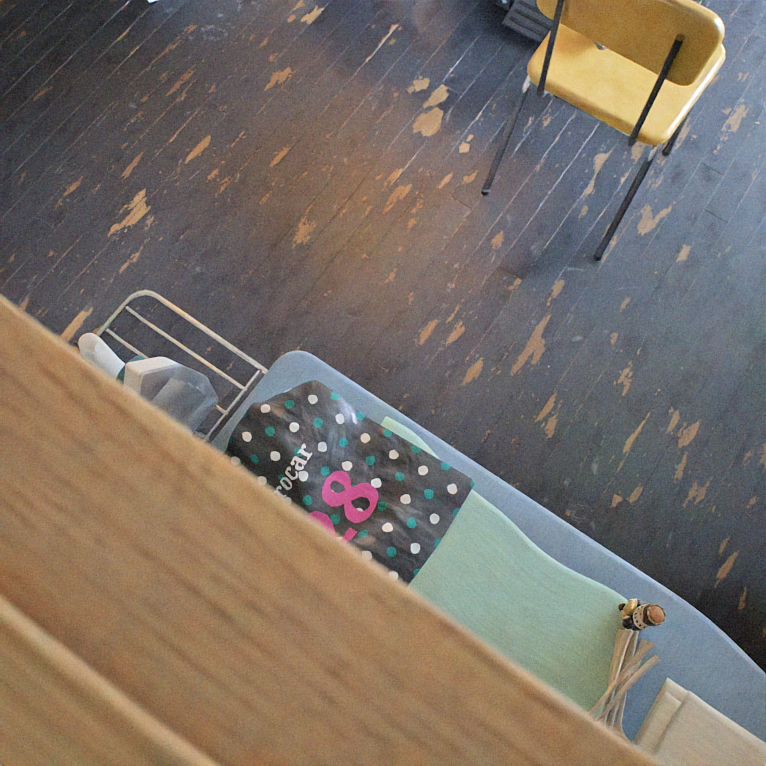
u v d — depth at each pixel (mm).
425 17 2386
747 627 1774
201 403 987
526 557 970
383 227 2134
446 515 983
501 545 975
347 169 2198
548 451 1917
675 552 1834
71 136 2235
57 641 193
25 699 177
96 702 177
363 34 2363
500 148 2003
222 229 2131
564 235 2126
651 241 2120
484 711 188
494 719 187
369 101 2278
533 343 2016
